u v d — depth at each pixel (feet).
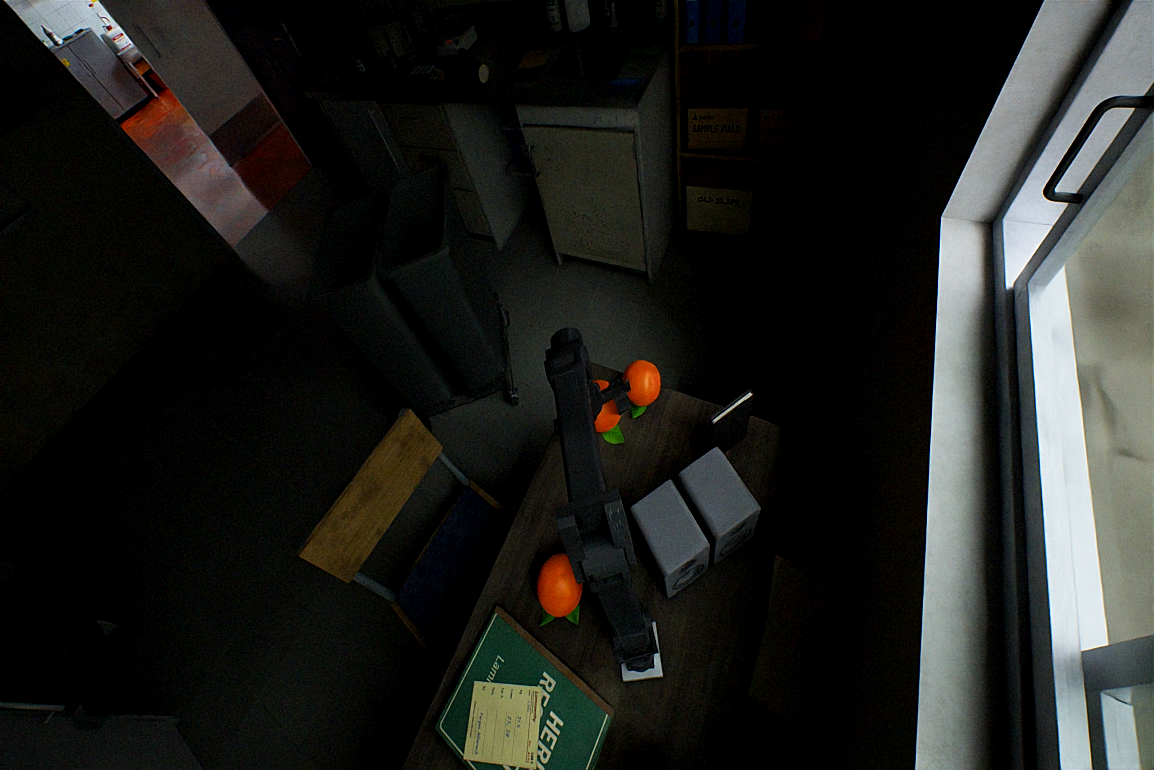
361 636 5.739
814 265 6.957
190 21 13.675
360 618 5.867
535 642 2.856
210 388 9.259
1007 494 1.668
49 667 5.057
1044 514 1.489
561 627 2.932
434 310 5.402
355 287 4.859
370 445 7.370
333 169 12.909
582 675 2.760
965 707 1.447
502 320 7.516
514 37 7.256
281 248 11.612
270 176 14.256
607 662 2.762
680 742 2.474
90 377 10.101
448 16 7.954
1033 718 1.329
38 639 5.326
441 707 2.863
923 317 2.386
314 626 5.969
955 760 1.391
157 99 23.255
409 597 4.251
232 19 10.514
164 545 7.360
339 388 8.277
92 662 5.566
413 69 7.611
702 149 6.582
